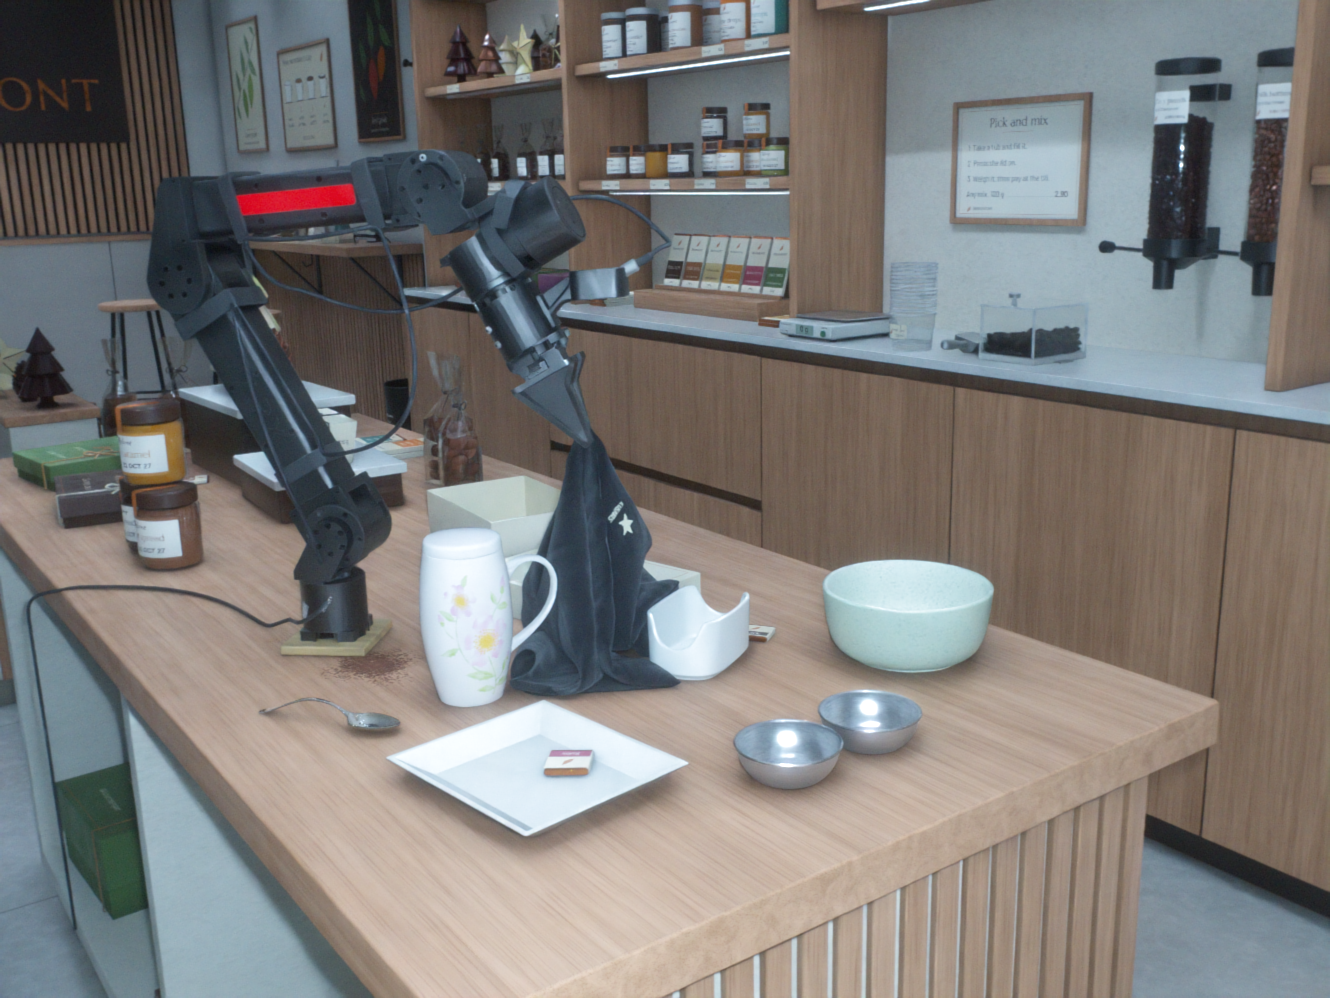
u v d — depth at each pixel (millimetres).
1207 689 2217
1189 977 2019
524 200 1082
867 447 2803
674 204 3865
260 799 932
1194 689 2238
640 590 1177
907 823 877
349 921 780
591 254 3872
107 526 1695
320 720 1067
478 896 800
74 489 1729
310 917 844
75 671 2205
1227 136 2432
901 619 1104
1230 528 2134
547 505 1625
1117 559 2324
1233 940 2113
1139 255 2623
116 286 6969
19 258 6672
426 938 756
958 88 2930
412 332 1058
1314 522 2016
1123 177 2624
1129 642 2332
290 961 1601
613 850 850
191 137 7064
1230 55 2402
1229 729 2195
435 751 972
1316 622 2039
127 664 1204
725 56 3206
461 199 1087
